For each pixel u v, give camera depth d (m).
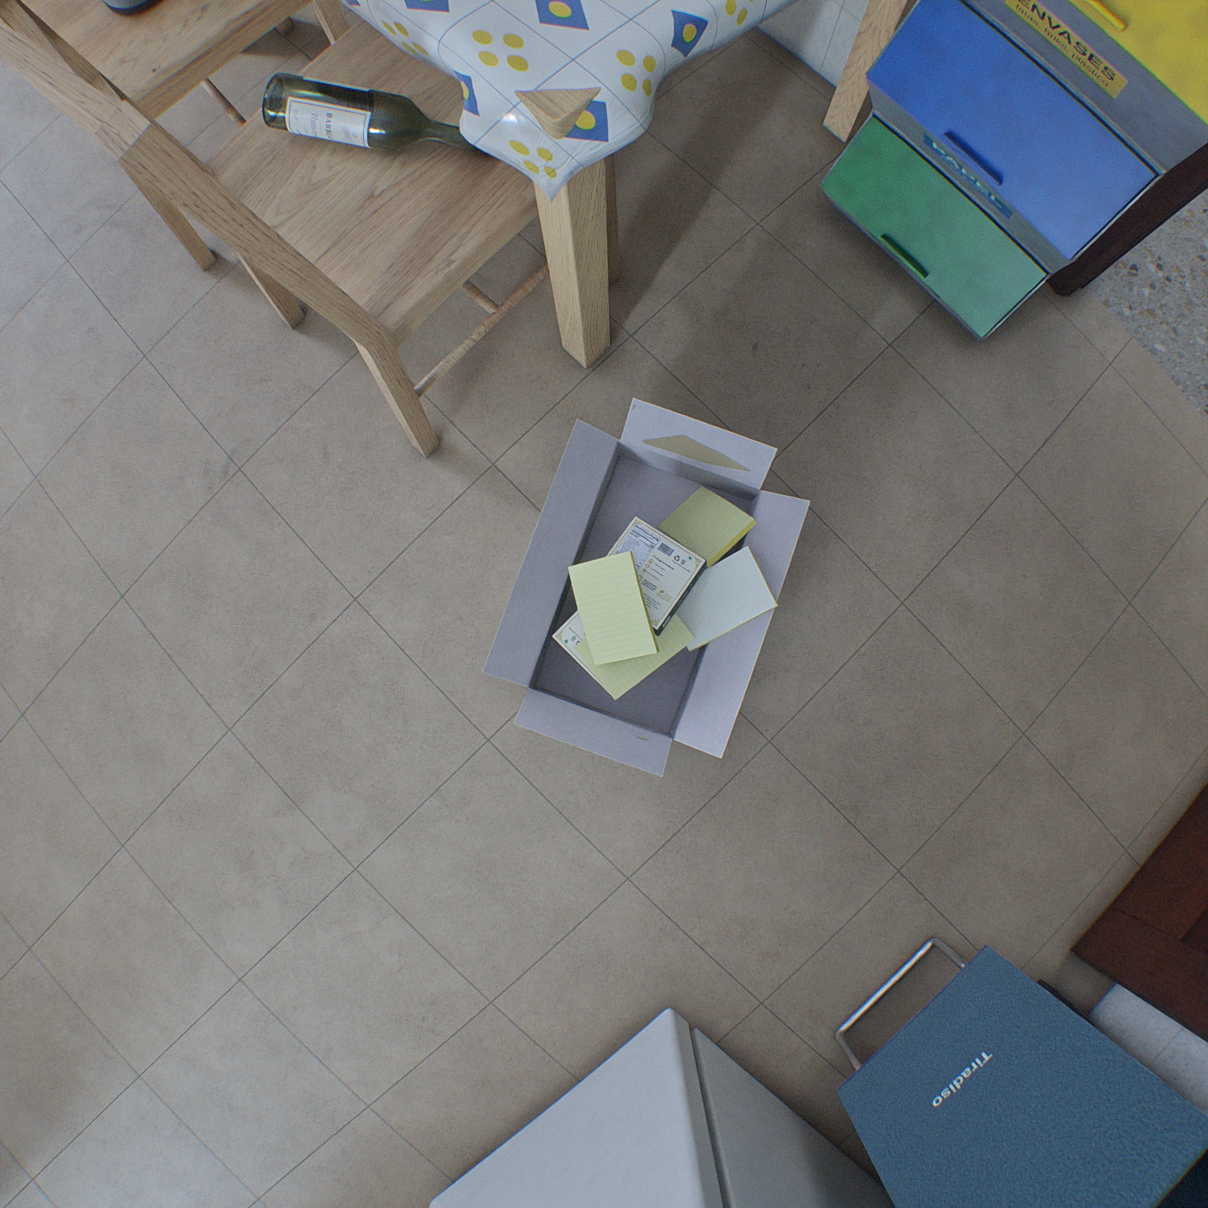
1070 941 1.329
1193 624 1.378
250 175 0.980
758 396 1.415
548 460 1.406
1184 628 1.378
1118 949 1.214
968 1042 1.023
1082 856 1.343
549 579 1.267
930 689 1.371
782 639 1.379
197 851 1.349
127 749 1.365
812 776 1.360
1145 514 1.396
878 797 1.356
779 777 1.360
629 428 1.282
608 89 0.675
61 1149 1.296
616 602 1.211
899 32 0.914
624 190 1.450
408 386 1.130
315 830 1.353
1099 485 1.401
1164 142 0.764
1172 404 1.415
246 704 1.372
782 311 1.429
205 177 0.541
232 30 1.020
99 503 1.404
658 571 1.232
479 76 0.674
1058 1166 0.734
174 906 1.340
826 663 1.376
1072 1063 0.836
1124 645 1.376
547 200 0.899
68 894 1.341
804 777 1.360
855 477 1.403
